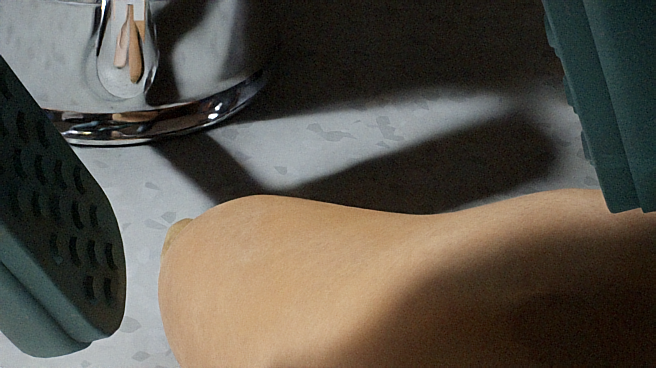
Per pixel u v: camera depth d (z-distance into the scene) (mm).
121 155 295
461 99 324
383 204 289
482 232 170
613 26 125
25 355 245
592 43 128
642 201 145
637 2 123
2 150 146
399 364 163
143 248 272
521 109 323
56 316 158
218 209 230
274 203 223
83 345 165
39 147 156
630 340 152
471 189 296
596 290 155
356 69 330
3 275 151
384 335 168
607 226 163
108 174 290
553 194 174
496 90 328
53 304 156
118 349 249
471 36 347
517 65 338
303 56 333
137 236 274
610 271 157
